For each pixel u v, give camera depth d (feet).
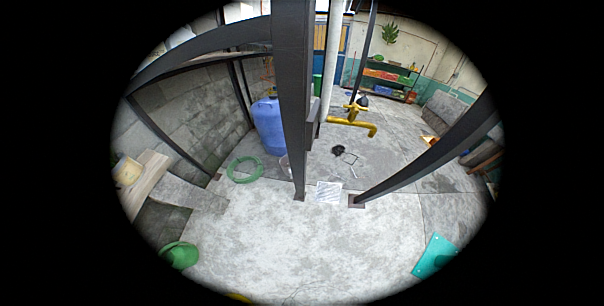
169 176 1.060
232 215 2.261
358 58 7.254
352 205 2.573
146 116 1.000
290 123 0.703
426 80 6.898
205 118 2.387
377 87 8.598
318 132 4.312
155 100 1.081
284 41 0.308
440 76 5.476
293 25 0.246
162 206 1.352
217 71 2.137
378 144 4.223
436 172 3.225
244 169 3.256
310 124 0.685
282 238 1.993
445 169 3.309
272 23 0.238
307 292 1.051
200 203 1.599
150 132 1.159
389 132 4.868
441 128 4.864
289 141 0.856
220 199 2.161
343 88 9.537
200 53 0.326
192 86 1.705
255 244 1.829
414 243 1.663
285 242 1.929
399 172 1.313
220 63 2.045
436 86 6.239
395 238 1.862
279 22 0.235
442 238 1.520
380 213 2.389
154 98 1.049
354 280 1.223
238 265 1.394
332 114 5.722
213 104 2.492
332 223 2.275
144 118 0.975
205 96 2.155
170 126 1.540
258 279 1.213
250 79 3.570
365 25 4.570
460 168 3.306
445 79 5.083
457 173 3.119
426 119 6.157
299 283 1.220
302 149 0.915
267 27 0.252
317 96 7.487
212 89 2.267
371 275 1.263
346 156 3.742
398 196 2.692
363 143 4.226
